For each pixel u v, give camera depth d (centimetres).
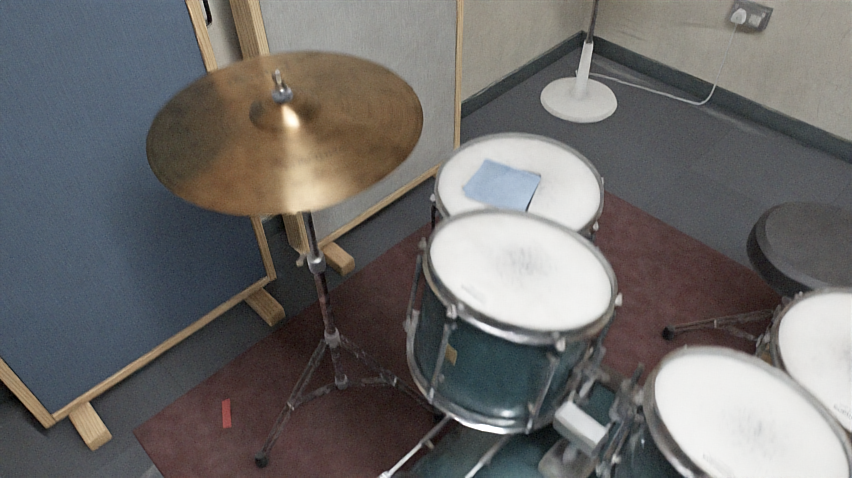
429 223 240.4
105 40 136.0
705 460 80.4
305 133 112.5
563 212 155.9
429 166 248.0
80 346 172.2
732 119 284.8
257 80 125.5
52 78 132.2
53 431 183.7
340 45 183.8
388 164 109.1
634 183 255.6
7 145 132.6
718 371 94.1
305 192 103.9
